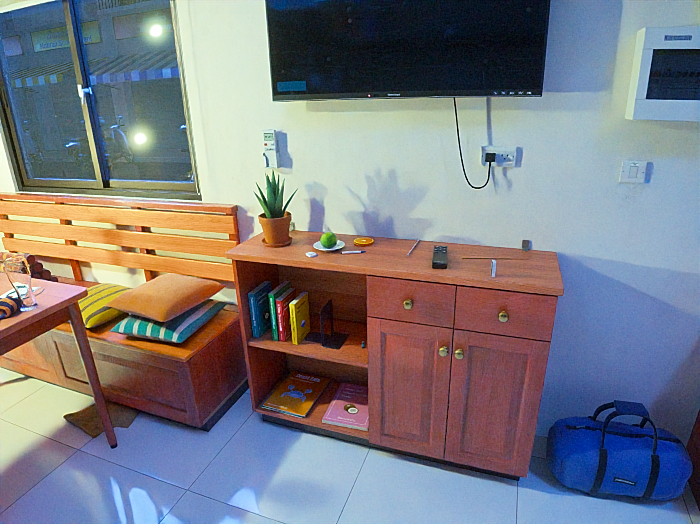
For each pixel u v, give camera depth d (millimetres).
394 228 1769
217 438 1912
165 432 1950
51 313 1490
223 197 2003
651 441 1485
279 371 2135
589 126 1408
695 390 1571
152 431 1956
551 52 1372
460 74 1414
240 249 1694
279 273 2029
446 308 1437
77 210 2301
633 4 1251
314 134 1747
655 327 1548
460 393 1530
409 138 1625
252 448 1853
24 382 2312
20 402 2150
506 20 1315
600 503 1530
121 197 2227
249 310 1826
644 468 1434
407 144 1635
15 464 1759
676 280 1471
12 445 1863
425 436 1656
